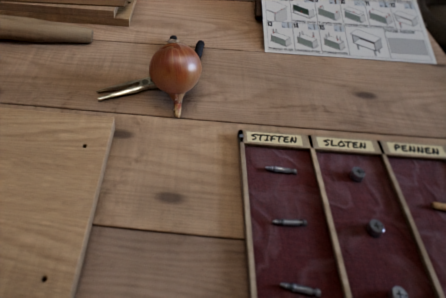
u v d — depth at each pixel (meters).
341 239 0.412
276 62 0.649
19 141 0.487
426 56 0.660
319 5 0.723
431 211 0.438
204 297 0.370
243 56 0.660
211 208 0.443
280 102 0.576
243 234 0.419
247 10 0.774
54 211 0.415
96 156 0.472
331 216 0.426
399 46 0.672
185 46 0.552
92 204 0.423
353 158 0.495
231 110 0.563
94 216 0.433
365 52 0.666
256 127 0.538
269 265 0.391
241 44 0.686
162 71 0.529
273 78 0.618
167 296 0.371
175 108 0.547
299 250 0.403
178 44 0.553
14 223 0.404
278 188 0.460
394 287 0.364
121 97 0.580
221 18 0.750
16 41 0.683
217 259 0.398
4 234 0.394
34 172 0.452
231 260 0.398
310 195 0.453
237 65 0.641
